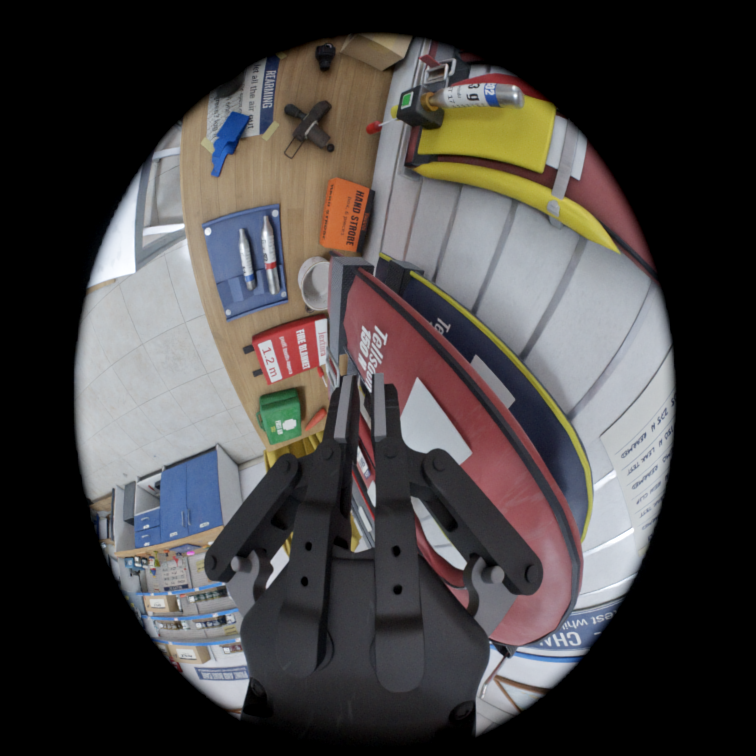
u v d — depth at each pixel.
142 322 0.516
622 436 0.074
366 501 0.433
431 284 0.226
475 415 0.106
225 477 1.534
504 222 0.154
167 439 1.082
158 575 0.666
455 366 0.115
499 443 0.094
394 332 0.157
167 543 0.744
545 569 0.060
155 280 0.477
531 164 0.068
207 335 0.954
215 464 1.424
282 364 0.531
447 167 0.150
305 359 0.574
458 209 0.202
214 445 1.568
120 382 0.490
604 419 0.099
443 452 0.062
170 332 0.726
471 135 0.097
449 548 0.429
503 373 0.164
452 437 0.118
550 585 0.054
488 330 0.174
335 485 0.058
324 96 0.132
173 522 0.898
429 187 0.224
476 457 0.107
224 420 1.487
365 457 0.315
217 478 1.354
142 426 0.797
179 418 1.099
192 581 0.931
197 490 1.198
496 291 0.202
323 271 0.444
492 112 0.058
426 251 0.286
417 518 0.246
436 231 0.252
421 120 0.108
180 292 0.655
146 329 0.562
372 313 0.179
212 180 0.151
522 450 0.081
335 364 0.301
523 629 0.066
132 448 0.750
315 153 0.230
